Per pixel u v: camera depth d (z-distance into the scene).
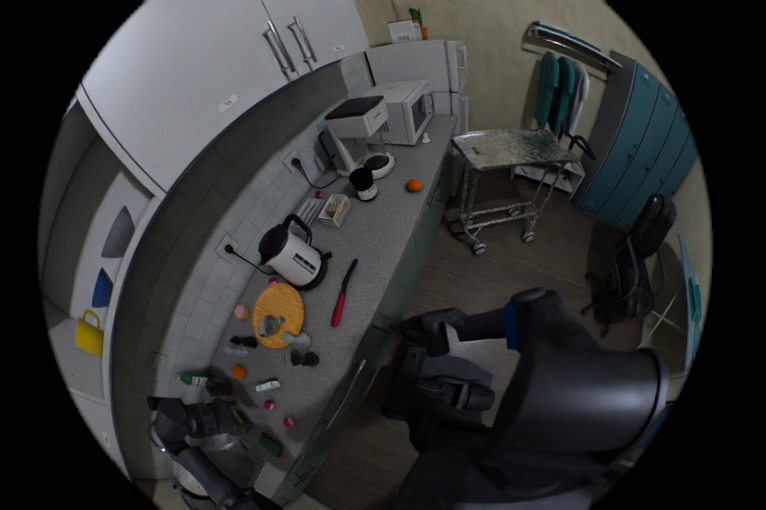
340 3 0.290
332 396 0.474
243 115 0.348
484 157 0.790
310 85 0.704
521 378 0.090
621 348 0.556
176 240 0.437
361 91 1.028
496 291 1.297
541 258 1.286
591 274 0.969
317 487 0.719
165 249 0.401
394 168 0.883
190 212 0.467
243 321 0.676
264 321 0.583
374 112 0.621
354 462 0.864
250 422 0.317
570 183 1.377
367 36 0.815
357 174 0.736
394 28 0.658
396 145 0.985
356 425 1.047
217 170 0.516
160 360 0.352
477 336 0.371
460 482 0.065
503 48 0.799
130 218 0.188
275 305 0.639
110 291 0.129
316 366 0.528
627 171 0.570
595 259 1.058
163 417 0.101
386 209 0.765
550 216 1.425
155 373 0.318
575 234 1.248
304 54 0.341
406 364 1.066
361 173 0.733
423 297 1.441
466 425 0.291
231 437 0.517
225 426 0.233
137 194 0.254
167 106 0.143
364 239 0.720
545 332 0.146
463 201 1.237
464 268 1.462
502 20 0.544
